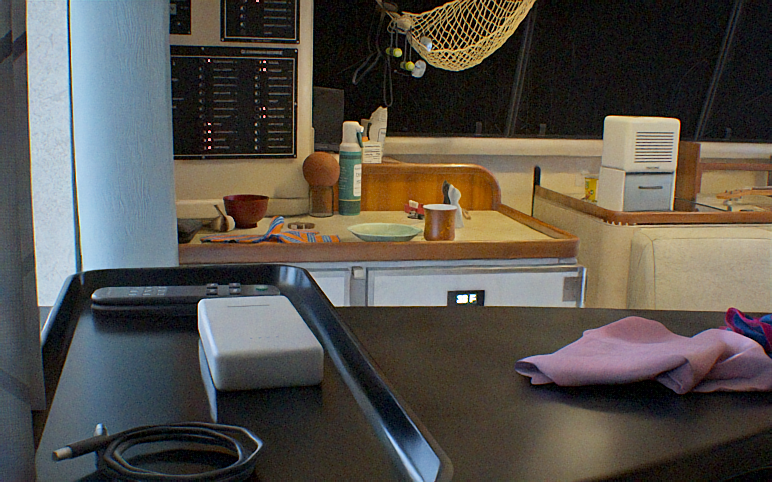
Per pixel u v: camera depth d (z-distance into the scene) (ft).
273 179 7.746
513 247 6.430
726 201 10.566
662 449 1.618
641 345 2.060
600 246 9.358
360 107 10.348
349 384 1.889
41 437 1.560
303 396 1.816
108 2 4.753
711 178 11.765
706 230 8.750
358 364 1.904
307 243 6.130
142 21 4.894
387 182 8.186
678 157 11.168
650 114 11.117
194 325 2.307
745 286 8.467
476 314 2.550
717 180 11.790
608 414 1.792
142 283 2.646
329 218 7.720
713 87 11.048
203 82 7.352
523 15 9.153
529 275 6.404
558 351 2.107
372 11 9.711
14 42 1.283
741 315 2.247
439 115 10.584
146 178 5.046
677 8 10.332
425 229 6.580
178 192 7.473
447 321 2.469
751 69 10.999
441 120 10.627
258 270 2.735
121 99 4.860
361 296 6.318
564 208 10.309
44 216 5.470
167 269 2.664
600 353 2.050
